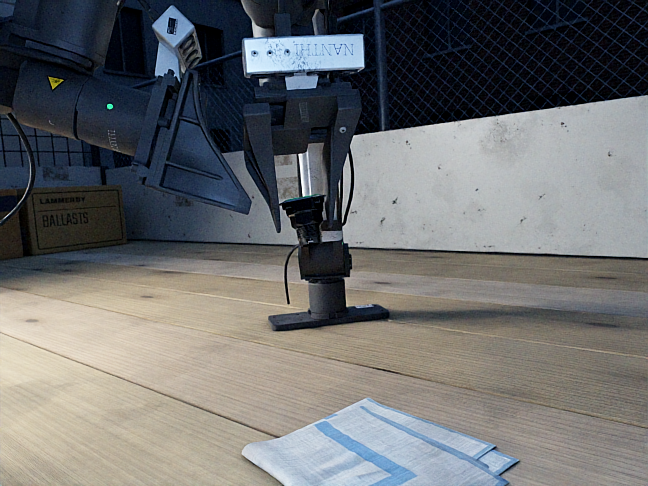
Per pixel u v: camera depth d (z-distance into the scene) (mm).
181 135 430
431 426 476
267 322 895
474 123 1534
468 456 419
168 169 430
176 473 426
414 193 1692
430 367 633
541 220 1443
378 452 431
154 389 620
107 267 1758
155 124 428
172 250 2192
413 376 612
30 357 774
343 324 853
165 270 1604
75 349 802
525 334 743
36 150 2863
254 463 428
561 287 1036
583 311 849
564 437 447
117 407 568
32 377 684
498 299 966
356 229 1861
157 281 1403
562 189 1398
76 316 1033
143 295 1212
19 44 439
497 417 491
